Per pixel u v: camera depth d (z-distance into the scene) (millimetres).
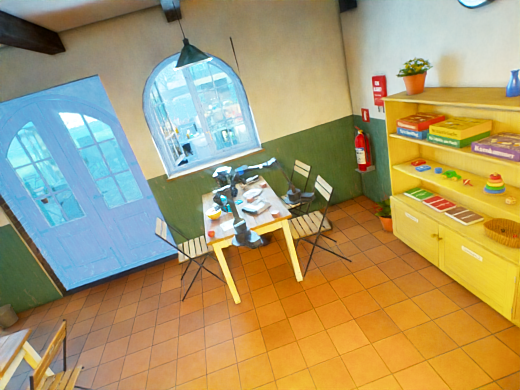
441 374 1793
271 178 3722
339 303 2488
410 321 2164
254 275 3126
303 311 2514
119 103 3089
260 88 3305
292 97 3409
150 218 3897
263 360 2200
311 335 2282
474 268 2029
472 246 1975
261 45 3148
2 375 1749
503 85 1755
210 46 3059
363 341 2122
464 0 1780
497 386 1662
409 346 2000
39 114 3212
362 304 2415
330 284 2713
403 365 1899
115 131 3420
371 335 2147
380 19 2590
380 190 3578
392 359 1952
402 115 2491
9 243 3390
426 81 2318
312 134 3616
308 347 2196
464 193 1958
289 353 2194
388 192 3415
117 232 3864
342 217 3689
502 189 1827
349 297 2517
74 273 3955
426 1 2076
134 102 3112
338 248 3072
